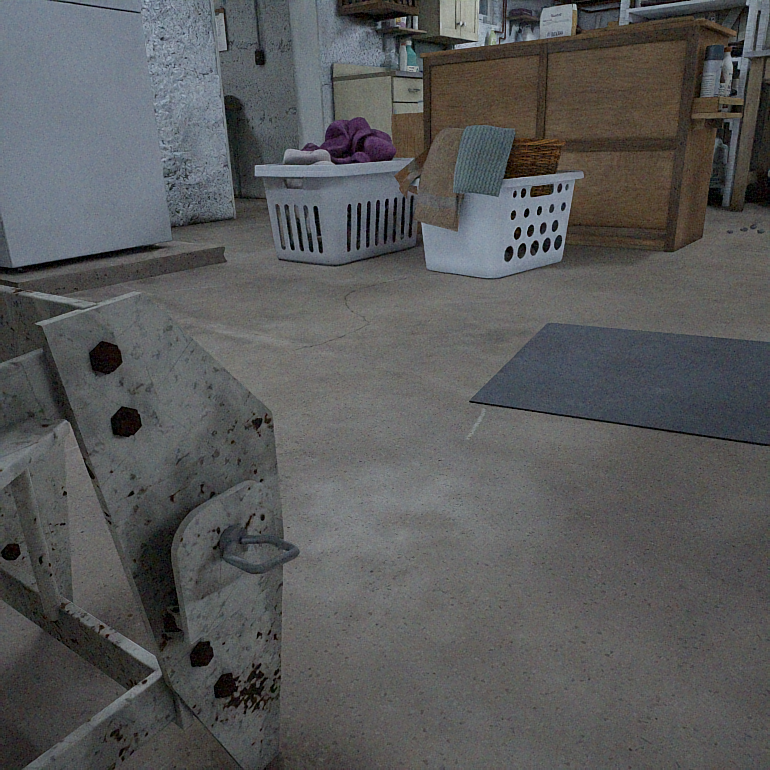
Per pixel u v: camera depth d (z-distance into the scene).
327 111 5.016
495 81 3.023
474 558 0.817
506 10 6.617
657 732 0.573
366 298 2.156
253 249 3.211
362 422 1.218
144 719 0.449
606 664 0.648
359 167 2.601
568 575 0.780
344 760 0.558
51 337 0.342
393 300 2.117
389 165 2.743
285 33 5.305
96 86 2.465
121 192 2.621
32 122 2.300
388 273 2.538
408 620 0.716
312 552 0.840
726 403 1.218
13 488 0.501
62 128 2.388
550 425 1.179
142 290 2.389
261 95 5.629
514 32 6.896
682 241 2.847
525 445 1.107
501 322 1.830
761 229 3.145
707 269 2.415
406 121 3.364
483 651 0.670
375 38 5.284
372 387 1.387
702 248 2.833
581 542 0.841
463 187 2.221
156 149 2.717
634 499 0.935
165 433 0.411
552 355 1.511
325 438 1.158
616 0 7.472
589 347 1.558
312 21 4.771
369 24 5.194
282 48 5.359
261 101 5.652
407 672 0.647
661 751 0.556
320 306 2.073
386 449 1.110
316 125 5.024
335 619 0.721
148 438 0.401
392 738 0.576
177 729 0.593
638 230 2.826
